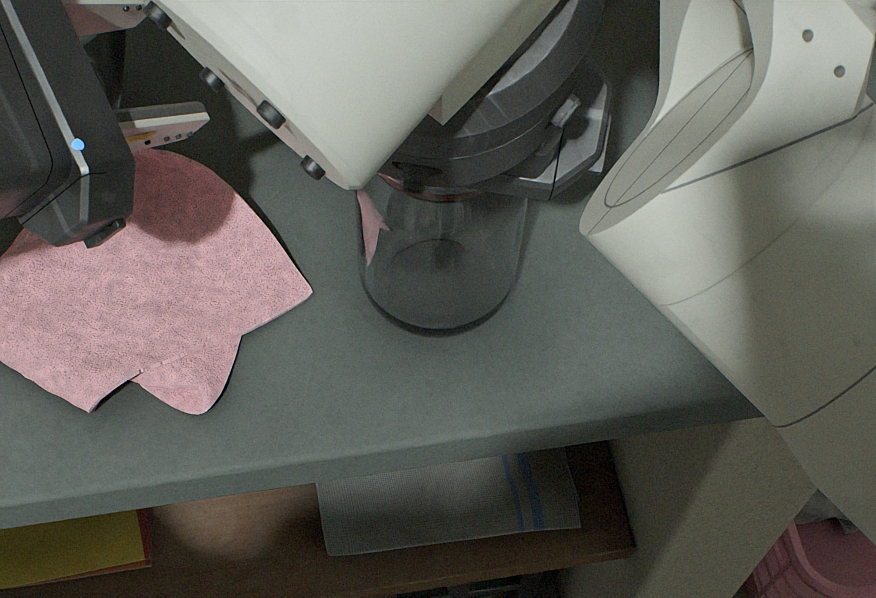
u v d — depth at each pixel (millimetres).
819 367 254
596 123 415
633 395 575
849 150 238
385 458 571
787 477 793
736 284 248
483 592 1218
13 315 575
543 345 587
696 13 269
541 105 302
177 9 217
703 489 788
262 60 216
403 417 569
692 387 578
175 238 605
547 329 591
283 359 583
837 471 275
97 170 421
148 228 606
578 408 572
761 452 745
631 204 252
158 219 610
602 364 583
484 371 581
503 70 292
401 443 564
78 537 948
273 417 569
